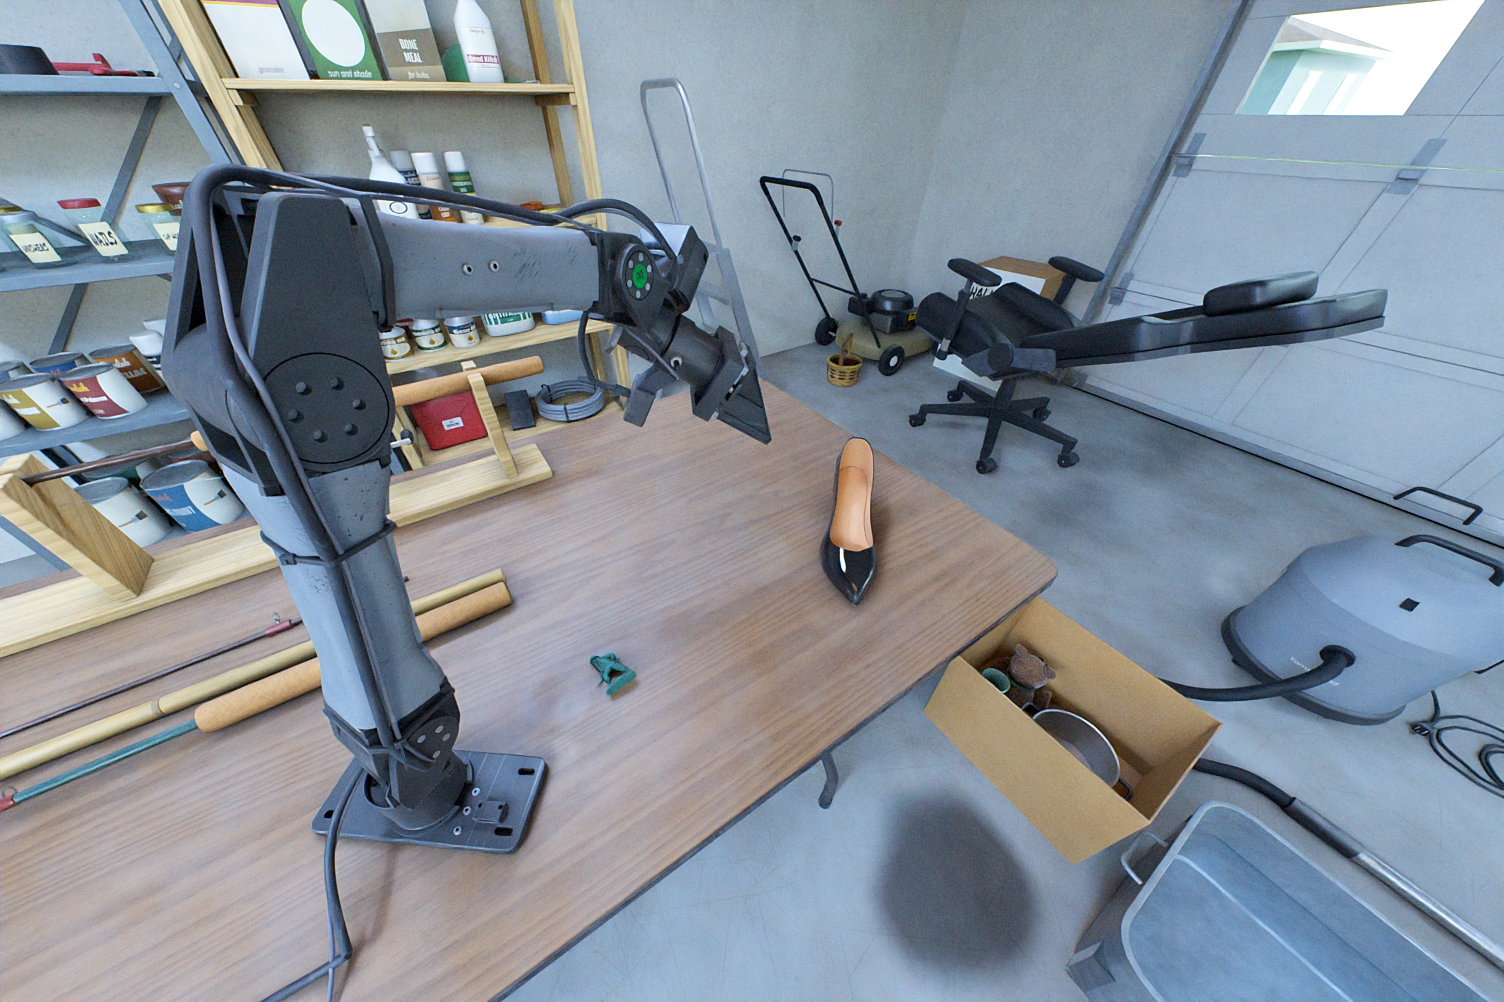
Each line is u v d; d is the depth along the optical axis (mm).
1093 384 2587
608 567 648
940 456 2165
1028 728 964
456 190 1547
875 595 609
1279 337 1200
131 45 1268
